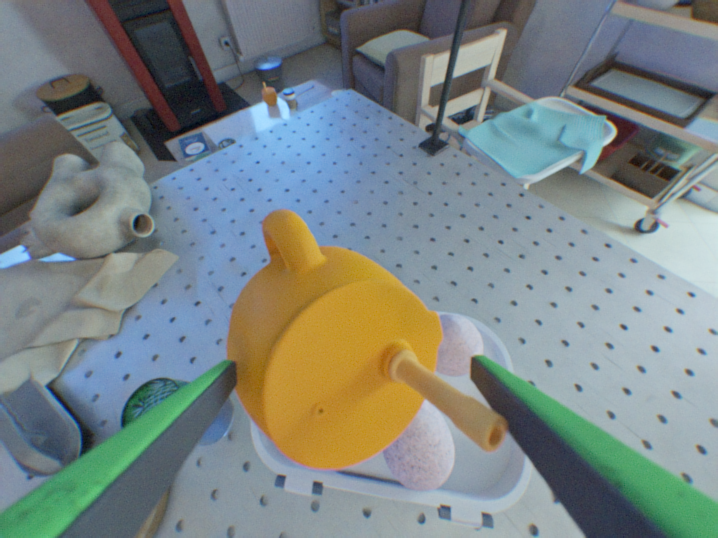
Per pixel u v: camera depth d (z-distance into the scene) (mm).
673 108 1356
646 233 1569
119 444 55
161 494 58
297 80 2715
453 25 1757
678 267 1471
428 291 553
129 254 619
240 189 732
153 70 1945
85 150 1435
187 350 512
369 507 394
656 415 426
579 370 464
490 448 69
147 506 54
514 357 480
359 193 704
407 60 1511
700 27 1063
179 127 2277
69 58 2075
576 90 1456
